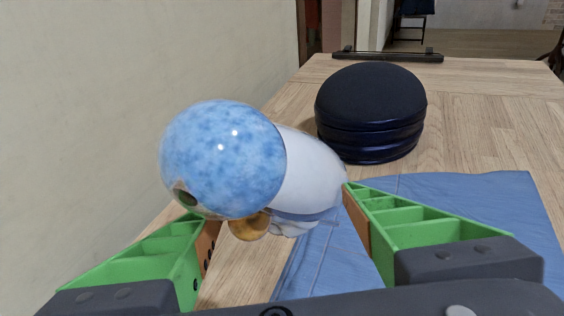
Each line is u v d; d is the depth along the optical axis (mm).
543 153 543
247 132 97
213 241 144
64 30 409
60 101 418
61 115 422
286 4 1087
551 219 420
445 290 72
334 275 372
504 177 493
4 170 366
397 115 519
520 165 521
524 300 67
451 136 614
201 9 666
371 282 361
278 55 1083
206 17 686
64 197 441
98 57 461
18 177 382
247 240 151
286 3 1086
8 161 369
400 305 69
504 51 3673
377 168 549
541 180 486
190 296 108
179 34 615
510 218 422
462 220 109
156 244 126
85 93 450
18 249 392
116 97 500
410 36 4540
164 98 601
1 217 369
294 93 859
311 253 401
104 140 490
